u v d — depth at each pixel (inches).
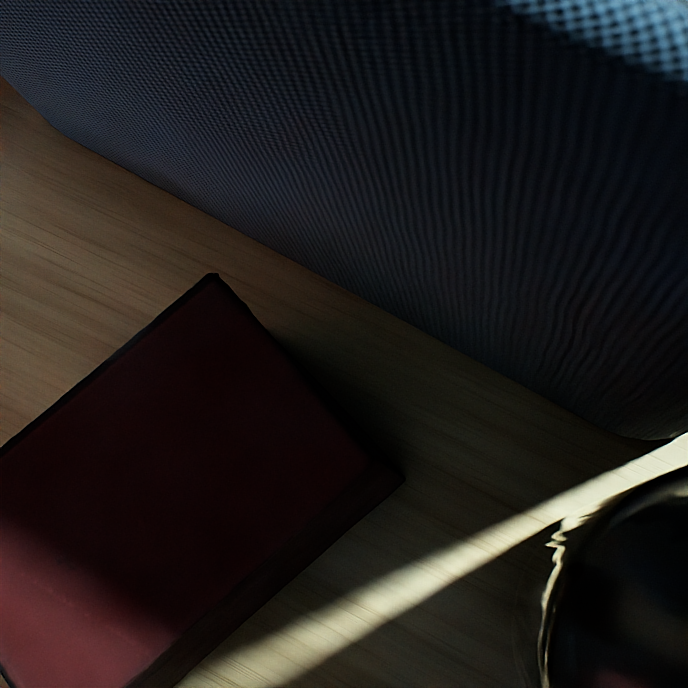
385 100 3.99
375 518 8.42
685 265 3.87
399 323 8.77
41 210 9.55
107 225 9.41
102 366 6.94
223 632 7.88
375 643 8.20
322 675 8.21
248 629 8.38
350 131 4.59
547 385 7.64
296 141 5.24
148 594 6.55
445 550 8.28
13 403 9.15
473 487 8.35
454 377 8.59
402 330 8.75
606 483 8.20
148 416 6.80
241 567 6.49
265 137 5.51
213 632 7.51
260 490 6.58
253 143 5.77
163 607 6.52
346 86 4.09
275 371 6.74
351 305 8.87
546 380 7.48
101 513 6.70
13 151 9.73
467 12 2.98
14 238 9.52
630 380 6.05
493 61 3.17
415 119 4.00
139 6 4.65
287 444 6.61
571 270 4.69
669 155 3.11
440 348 8.66
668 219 3.56
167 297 9.16
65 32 5.86
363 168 5.01
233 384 6.76
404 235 5.80
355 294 8.62
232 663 8.34
